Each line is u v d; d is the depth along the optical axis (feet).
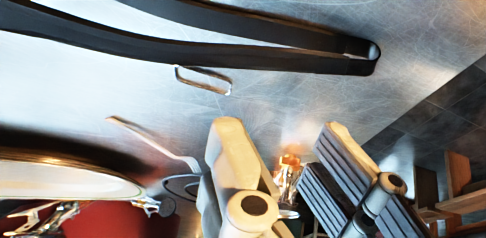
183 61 0.676
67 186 1.857
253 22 0.728
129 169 1.704
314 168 0.547
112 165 1.654
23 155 1.513
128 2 0.709
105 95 1.063
